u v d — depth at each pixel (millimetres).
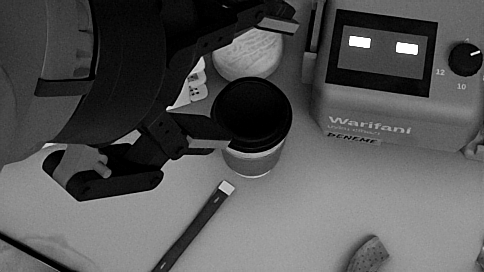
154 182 571
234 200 1042
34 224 1037
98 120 465
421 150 1058
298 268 1018
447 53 988
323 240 1027
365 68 983
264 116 958
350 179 1048
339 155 1057
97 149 536
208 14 538
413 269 1016
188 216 1037
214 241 1028
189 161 1057
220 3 560
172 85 537
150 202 1043
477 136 1040
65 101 420
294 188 1046
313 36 1008
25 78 393
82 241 1030
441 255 1021
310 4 1115
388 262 1019
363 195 1042
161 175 575
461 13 1001
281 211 1038
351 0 1007
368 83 978
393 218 1034
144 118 520
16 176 1054
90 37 424
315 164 1054
